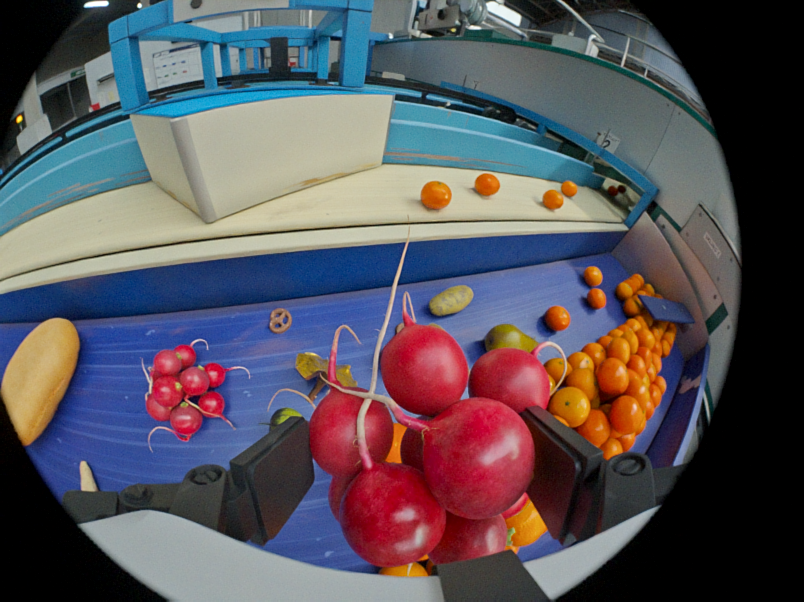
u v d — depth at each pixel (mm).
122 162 334
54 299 229
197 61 2935
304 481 70
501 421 51
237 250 285
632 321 366
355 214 360
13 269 176
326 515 187
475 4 1106
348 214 358
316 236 318
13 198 200
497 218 411
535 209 474
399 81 767
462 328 375
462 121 782
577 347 361
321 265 347
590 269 480
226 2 181
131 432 197
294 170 358
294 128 310
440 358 79
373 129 417
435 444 55
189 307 342
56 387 157
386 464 68
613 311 438
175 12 162
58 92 3503
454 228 371
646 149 469
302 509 188
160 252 266
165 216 315
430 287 432
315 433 81
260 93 279
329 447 75
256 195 337
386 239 335
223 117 233
